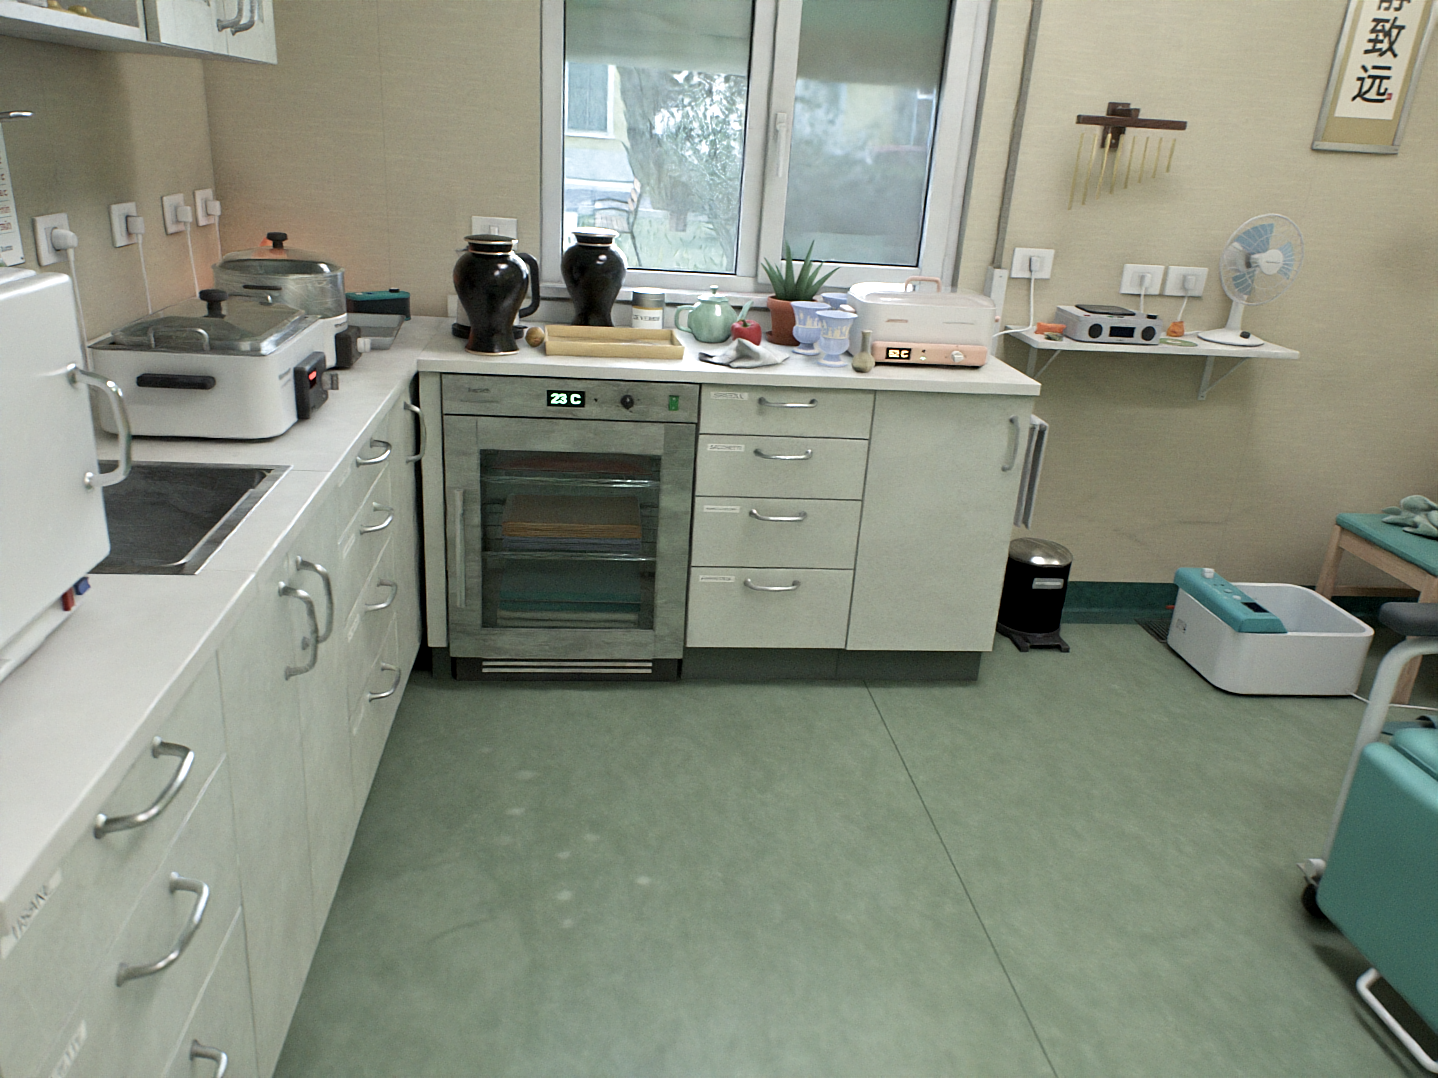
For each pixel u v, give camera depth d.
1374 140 3.129
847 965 1.969
